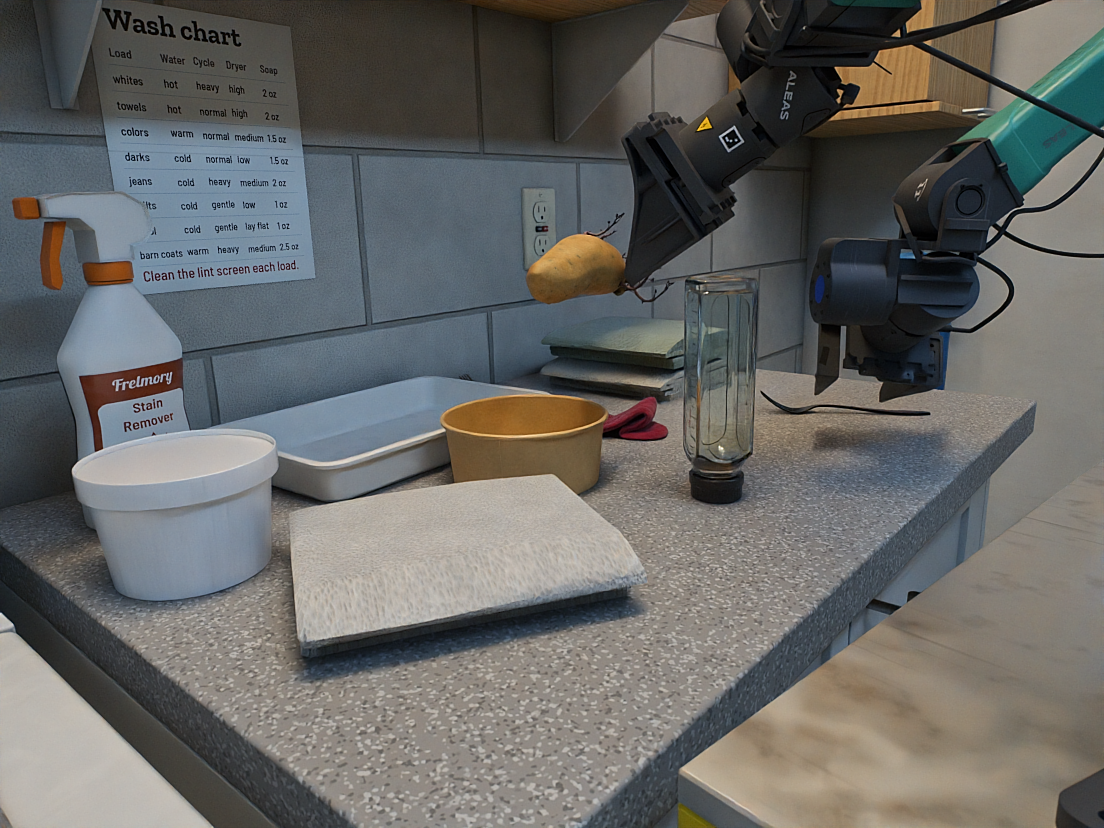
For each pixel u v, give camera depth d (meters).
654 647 0.439
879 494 0.656
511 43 1.069
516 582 0.457
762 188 1.657
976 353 1.673
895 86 1.306
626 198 1.309
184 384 0.798
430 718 0.383
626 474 0.725
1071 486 0.604
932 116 1.357
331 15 0.864
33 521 0.656
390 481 0.709
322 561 0.477
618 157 1.278
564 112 1.146
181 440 0.589
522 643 0.447
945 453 0.756
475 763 0.351
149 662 0.444
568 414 0.768
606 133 1.246
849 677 0.371
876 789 0.300
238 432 0.597
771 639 0.443
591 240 0.667
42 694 0.404
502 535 0.496
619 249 1.313
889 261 0.633
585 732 0.369
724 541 0.574
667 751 0.361
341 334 0.930
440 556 0.470
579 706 0.389
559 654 0.435
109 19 0.702
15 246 0.673
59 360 0.600
